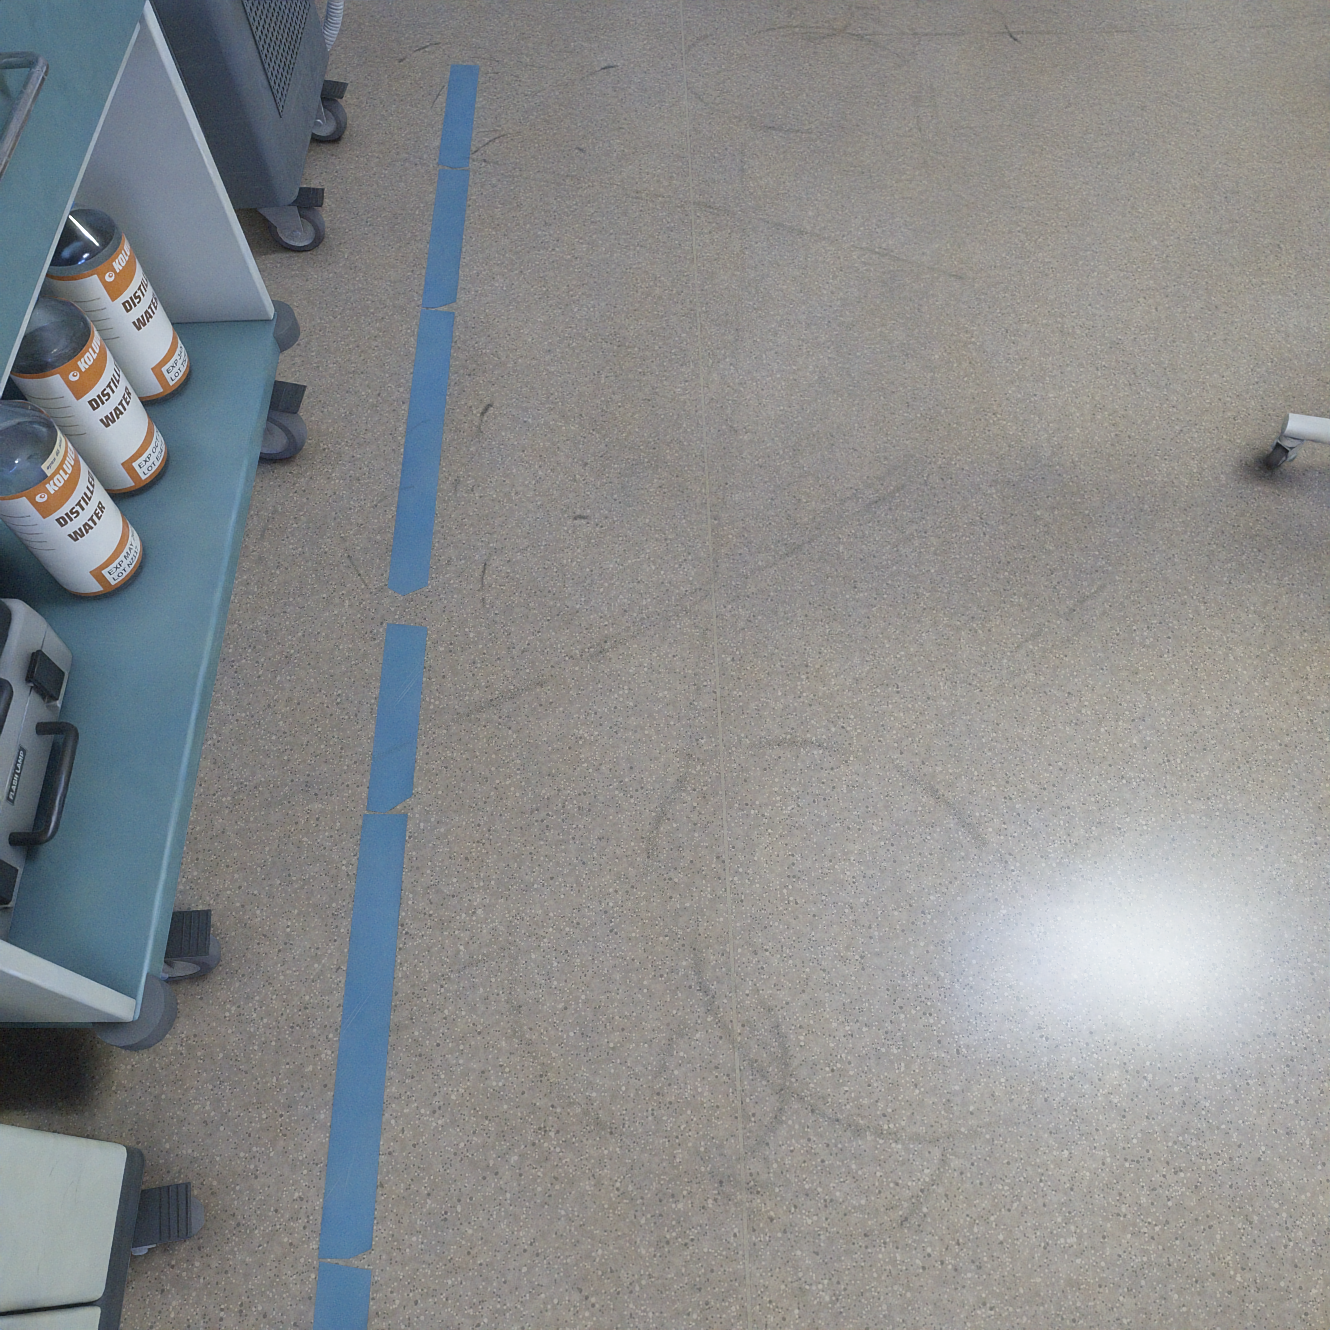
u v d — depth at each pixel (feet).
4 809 2.807
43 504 2.895
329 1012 3.230
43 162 2.316
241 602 3.911
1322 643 3.833
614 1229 2.955
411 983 3.272
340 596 3.923
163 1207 2.660
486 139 5.142
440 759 3.621
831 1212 2.975
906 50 5.492
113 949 2.810
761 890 3.411
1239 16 5.682
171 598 3.322
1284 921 3.357
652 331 4.541
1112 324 4.571
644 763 3.615
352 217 4.883
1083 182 5.007
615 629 3.858
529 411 4.334
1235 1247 2.922
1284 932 3.341
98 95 2.556
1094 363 4.464
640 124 5.194
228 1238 2.937
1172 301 4.640
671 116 5.224
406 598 3.919
